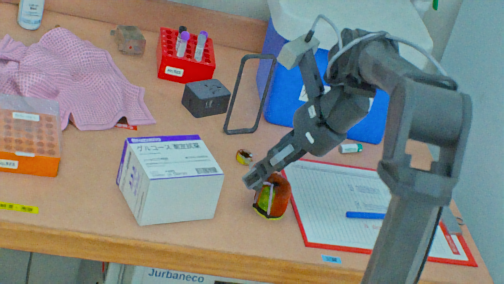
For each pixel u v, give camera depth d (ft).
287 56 4.610
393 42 4.351
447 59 6.572
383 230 3.691
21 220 4.596
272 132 5.889
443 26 6.874
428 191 3.546
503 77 5.838
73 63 5.815
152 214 4.814
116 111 5.426
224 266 4.860
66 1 6.241
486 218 5.823
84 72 5.756
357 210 5.470
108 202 4.895
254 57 5.502
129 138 4.918
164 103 5.788
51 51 5.768
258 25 6.545
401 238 3.629
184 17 6.429
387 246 3.660
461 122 3.576
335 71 4.714
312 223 5.245
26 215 4.635
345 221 5.350
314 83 4.701
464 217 6.080
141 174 4.766
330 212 5.376
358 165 5.881
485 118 5.983
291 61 4.607
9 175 4.833
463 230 5.655
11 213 4.614
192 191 4.863
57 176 4.939
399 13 6.028
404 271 3.699
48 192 4.818
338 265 5.044
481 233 5.857
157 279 4.959
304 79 4.717
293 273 4.954
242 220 5.105
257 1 6.548
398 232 3.616
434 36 6.903
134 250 4.722
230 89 6.150
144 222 4.816
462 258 5.400
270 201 5.126
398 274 3.703
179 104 5.829
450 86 3.737
